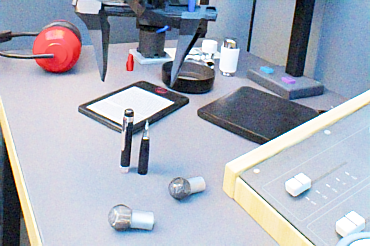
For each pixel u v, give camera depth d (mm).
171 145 542
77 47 761
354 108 518
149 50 873
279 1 940
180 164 500
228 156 527
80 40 818
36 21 959
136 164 492
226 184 449
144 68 835
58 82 724
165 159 508
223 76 827
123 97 666
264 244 380
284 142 472
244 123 590
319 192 398
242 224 404
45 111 609
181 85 716
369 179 405
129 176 467
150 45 871
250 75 816
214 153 531
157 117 604
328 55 820
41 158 488
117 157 503
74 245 360
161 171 482
